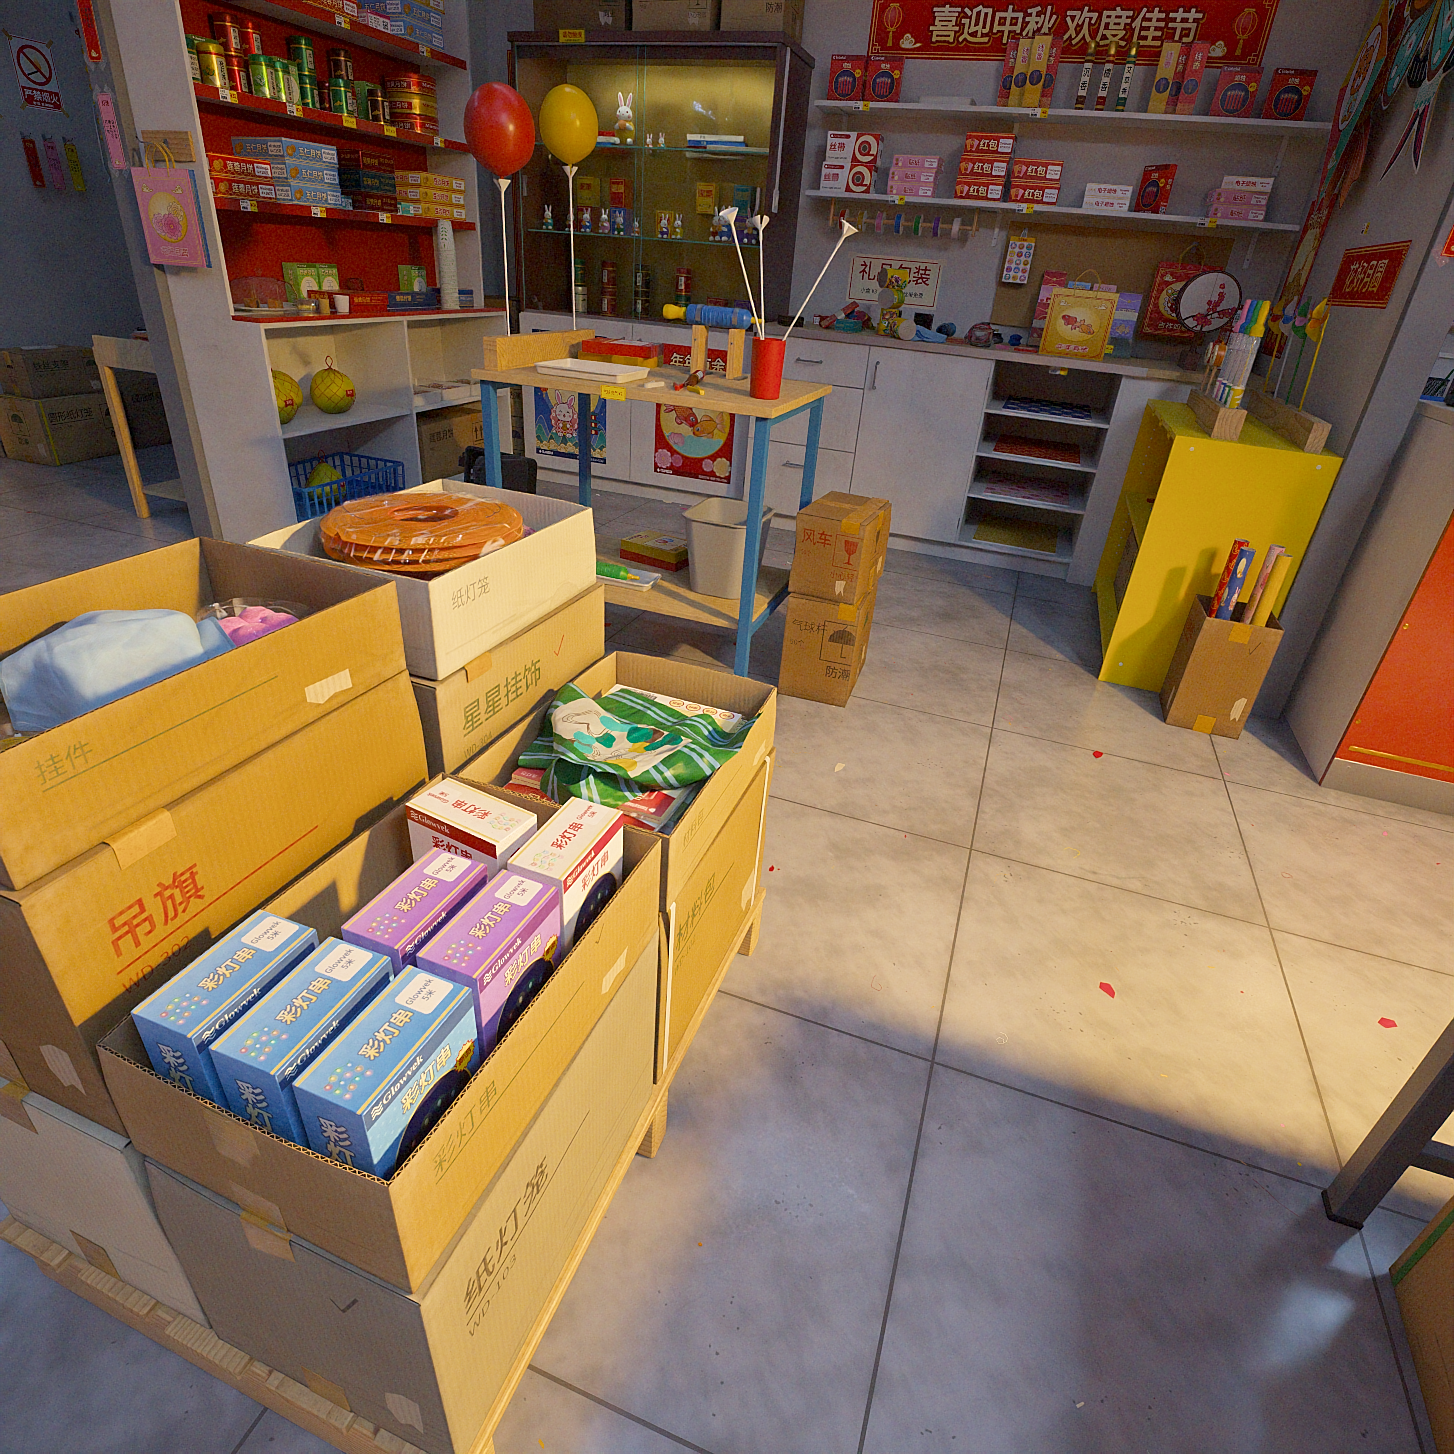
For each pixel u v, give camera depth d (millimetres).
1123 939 1590
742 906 1348
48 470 3866
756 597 2339
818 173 3644
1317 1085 1318
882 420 3448
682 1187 1102
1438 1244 982
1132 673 2596
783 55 3145
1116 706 2484
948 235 3580
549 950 754
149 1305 826
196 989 612
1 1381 850
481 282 3848
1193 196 3232
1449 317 1944
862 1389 912
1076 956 1540
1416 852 1920
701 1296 985
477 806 838
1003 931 1586
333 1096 545
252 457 2947
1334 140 2587
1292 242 3188
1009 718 2363
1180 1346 970
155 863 641
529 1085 696
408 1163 548
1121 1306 1006
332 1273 615
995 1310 994
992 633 2922
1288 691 2441
